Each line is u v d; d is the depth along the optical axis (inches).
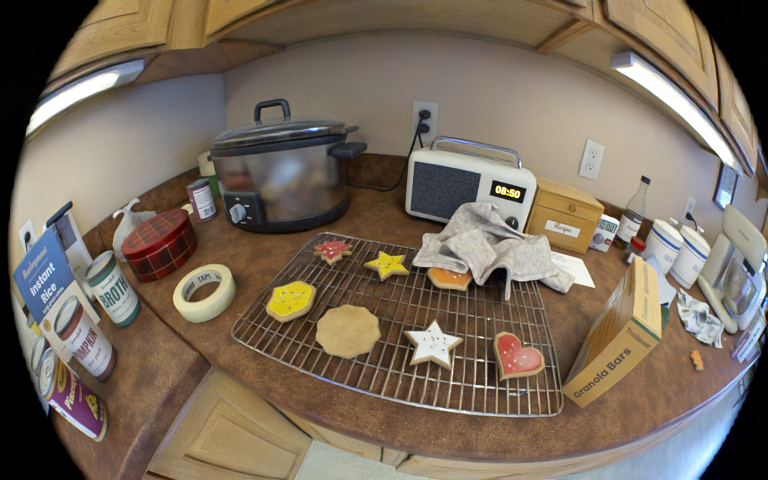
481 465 9.27
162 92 15.20
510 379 8.64
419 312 12.05
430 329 9.91
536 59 15.47
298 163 14.95
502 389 7.76
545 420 6.69
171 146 20.11
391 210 22.16
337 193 18.64
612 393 6.77
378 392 8.32
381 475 26.21
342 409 7.58
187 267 13.49
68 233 5.22
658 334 3.91
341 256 14.22
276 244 16.63
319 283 12.63
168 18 5.59
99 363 4.22
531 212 17.77
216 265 12.64
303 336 10.32
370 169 26.60
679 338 7.74
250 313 10.23
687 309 9.16
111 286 6.76
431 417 7.44
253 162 14.03
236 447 11.59
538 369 7.96
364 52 19.72
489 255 14.43
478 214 15.53
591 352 7.02
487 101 19.76
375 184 27.49
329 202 18.22
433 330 9.87
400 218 20.85
